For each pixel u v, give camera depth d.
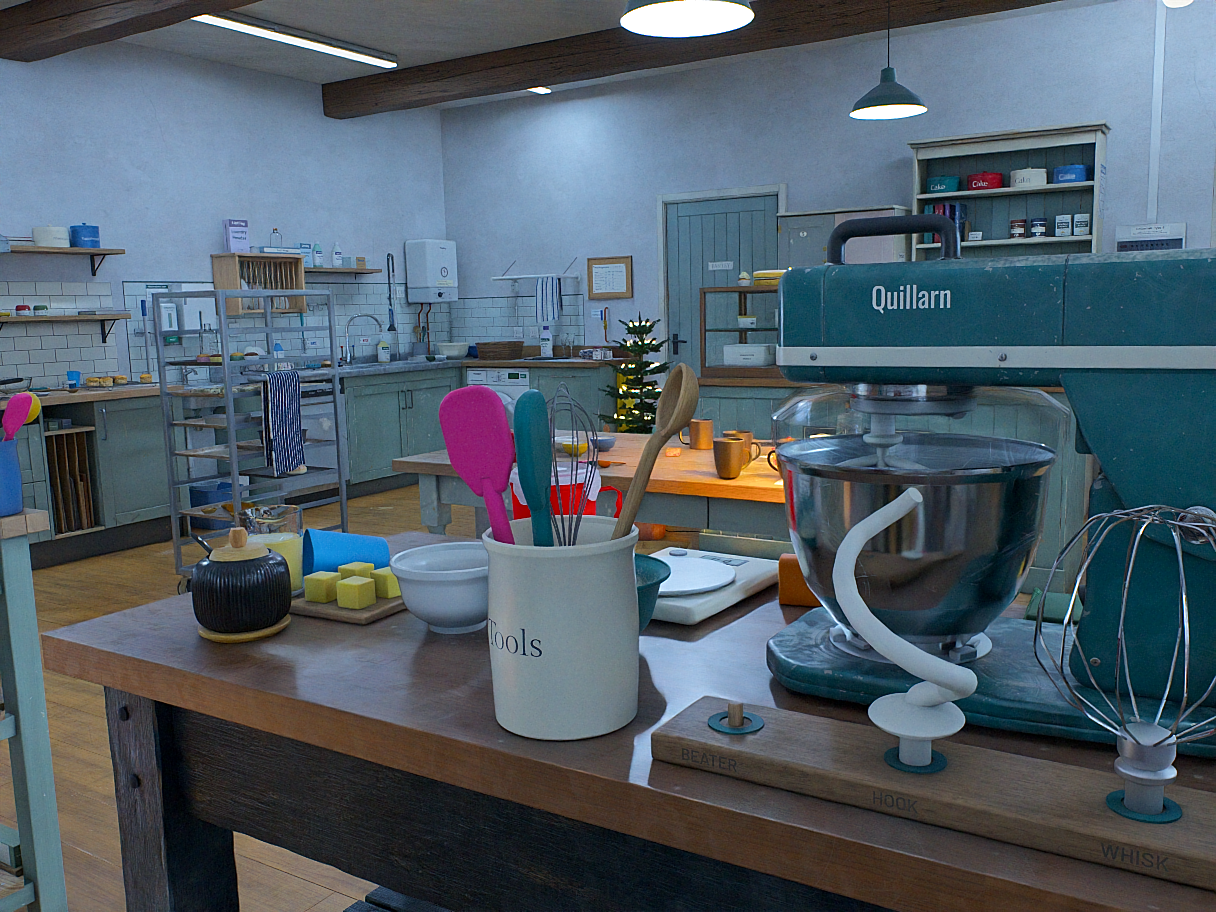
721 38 5.960
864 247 6.452
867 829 0.669
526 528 0.900
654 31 3.376
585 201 8.093
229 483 6.598
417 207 8.558
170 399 6.046
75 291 6.138
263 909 2.291
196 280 6.838
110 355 6.344
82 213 6.162
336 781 0.988
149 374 6.051
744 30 5.880
